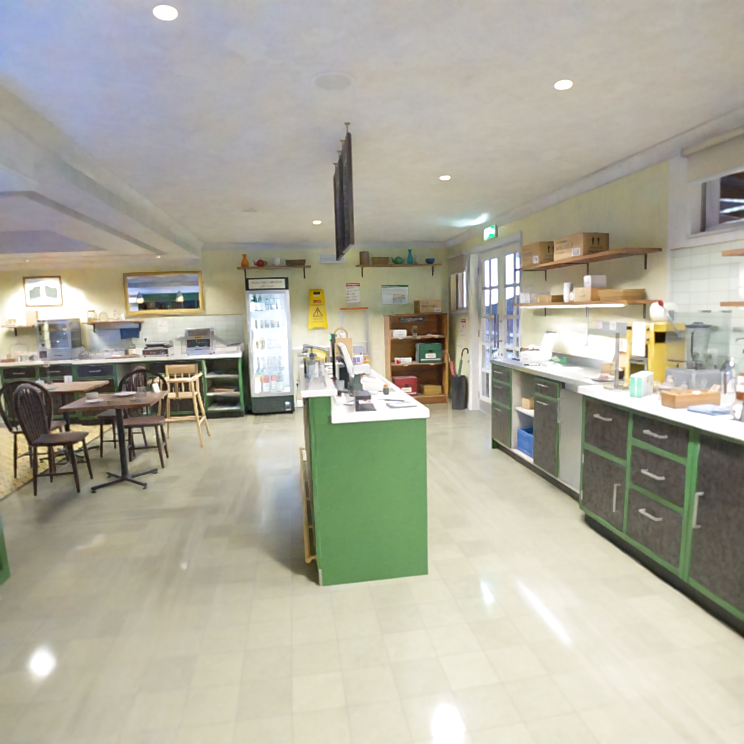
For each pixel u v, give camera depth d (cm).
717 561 217.3
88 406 395.3
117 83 211.0
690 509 232.9
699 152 287.1
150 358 671.4
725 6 162.1
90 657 209.3
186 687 192.0
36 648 214.6
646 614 229.3
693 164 291.9
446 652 210.0
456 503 374.3
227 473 459.6
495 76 218.3
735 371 246.0
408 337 747.8
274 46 187.7
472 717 174.4
